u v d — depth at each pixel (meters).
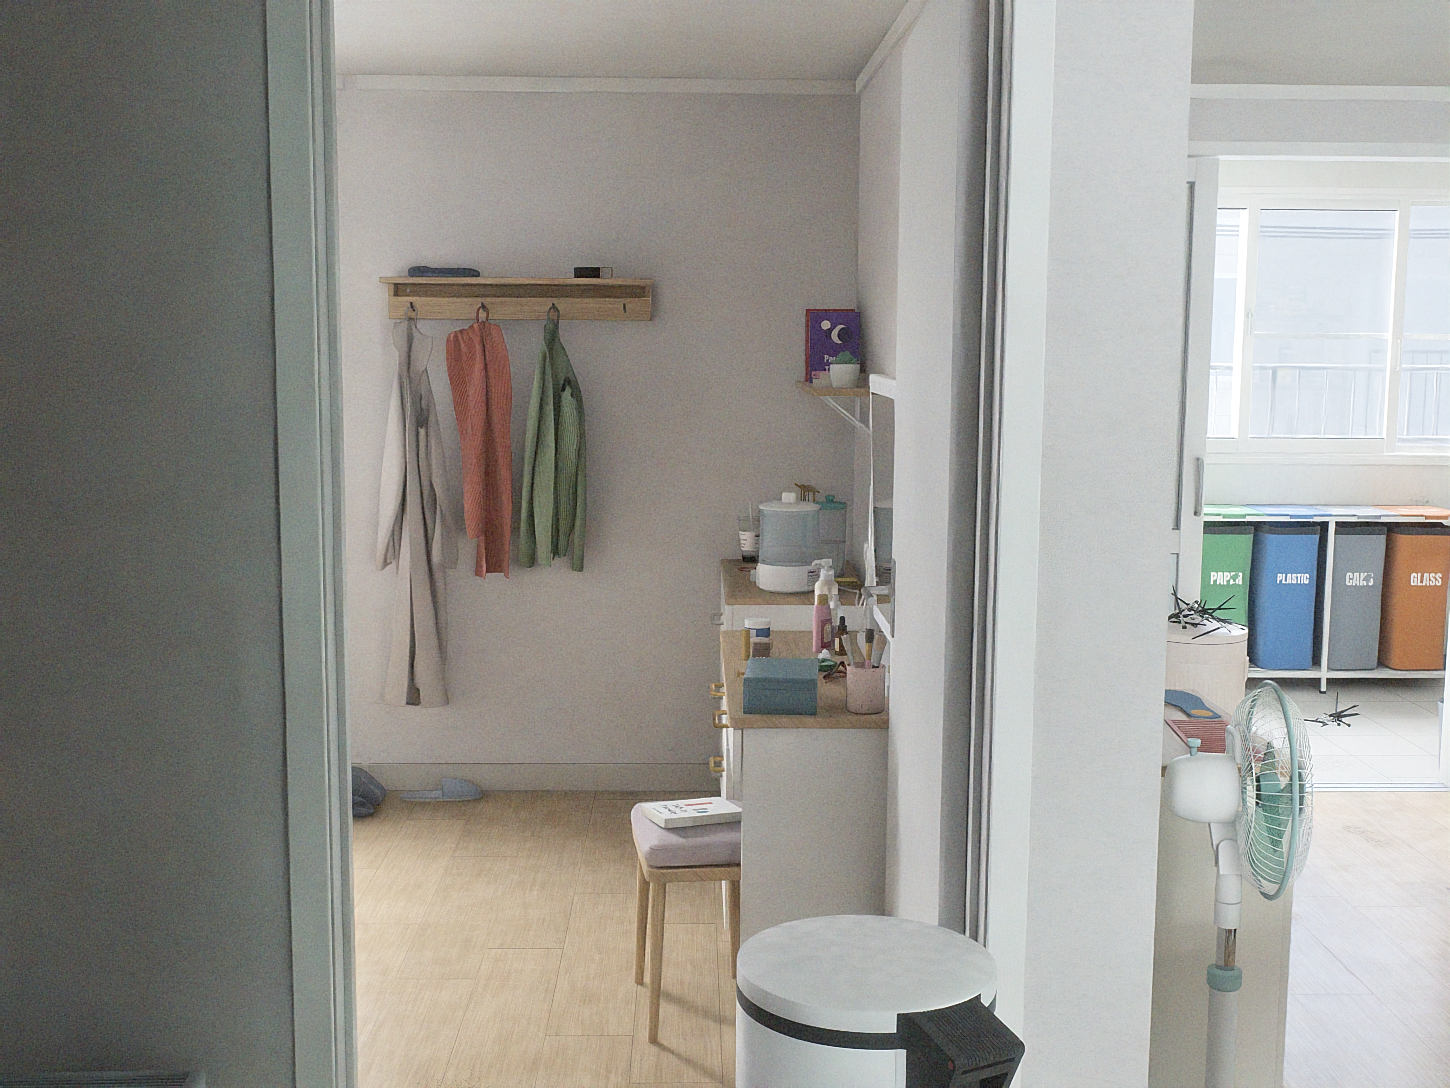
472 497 5.238
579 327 5.347
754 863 3.427
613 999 3.816
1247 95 5.278
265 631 2.255
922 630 2.708
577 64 4.986
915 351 2.864
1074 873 2.323
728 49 4.700
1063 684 2.287
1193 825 2.888
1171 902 2.905
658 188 5.295
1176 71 2.183
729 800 3.873
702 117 5.270
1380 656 7.294
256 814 2.288
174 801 2.283
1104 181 2.200
